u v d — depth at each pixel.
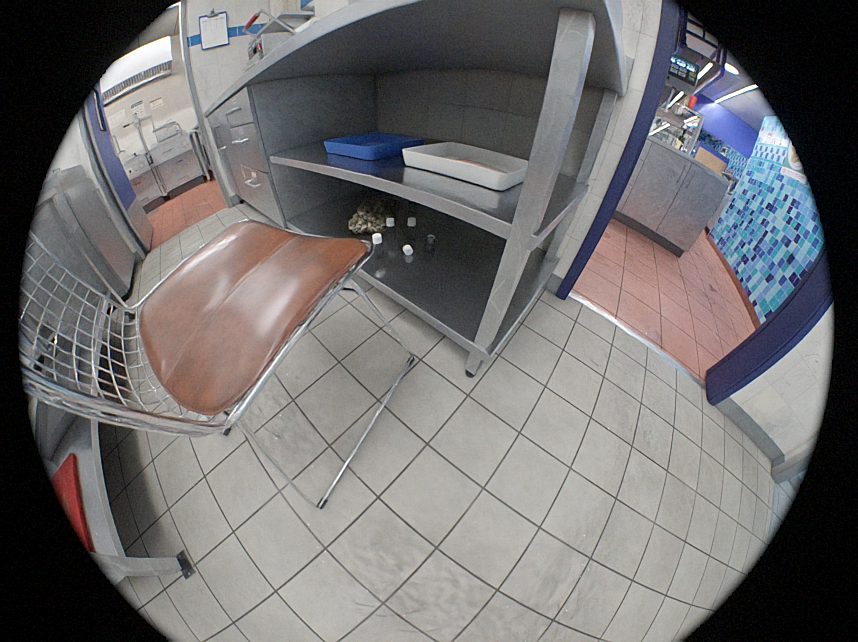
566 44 0.146
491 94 0.678
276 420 0.631
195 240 1.339
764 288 1.002
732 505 0.353
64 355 0.342
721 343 0.917
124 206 0.927
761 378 0.430
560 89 0.191
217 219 1.553
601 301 1.057
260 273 0.351
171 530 0.338
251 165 0.918
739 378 0.521
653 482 0.509
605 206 0.677
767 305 0.932
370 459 0.590
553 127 0.230
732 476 0.432
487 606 0.346
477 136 0.835
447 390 0.737
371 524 0.480
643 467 0.548
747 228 1.361
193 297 0.315
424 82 0.784
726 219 1.878
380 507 0.510
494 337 0.619
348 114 0.937
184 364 0.254
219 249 0.379
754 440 0.485
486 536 0.468
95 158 0.505
